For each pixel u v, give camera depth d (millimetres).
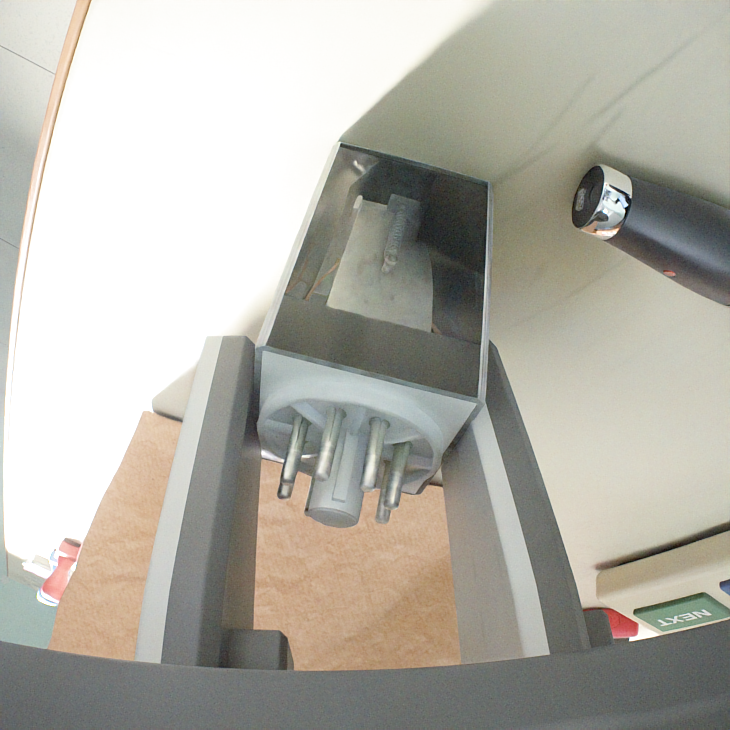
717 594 223
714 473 184
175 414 216
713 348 135
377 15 88
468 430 86
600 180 93
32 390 229
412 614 198
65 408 235
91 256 151
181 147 117
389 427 87
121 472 198
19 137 1056
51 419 249
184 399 205
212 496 71
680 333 133
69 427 252
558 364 152
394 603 203
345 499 82
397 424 86
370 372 79
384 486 92
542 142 102
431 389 79
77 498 347
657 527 227
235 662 62
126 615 174
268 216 129
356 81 99
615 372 150
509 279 131
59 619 166
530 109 97
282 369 82
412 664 182
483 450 79
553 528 69
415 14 87
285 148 114
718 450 172
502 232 121
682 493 199
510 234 121
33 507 406
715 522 217
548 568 64
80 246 148
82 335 184
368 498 215
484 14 84
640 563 248
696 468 183
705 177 98
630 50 83
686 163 97
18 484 362
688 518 216
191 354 180
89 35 97
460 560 88
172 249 143
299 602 201
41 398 233
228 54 98
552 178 108
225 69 101
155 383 200
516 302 137
